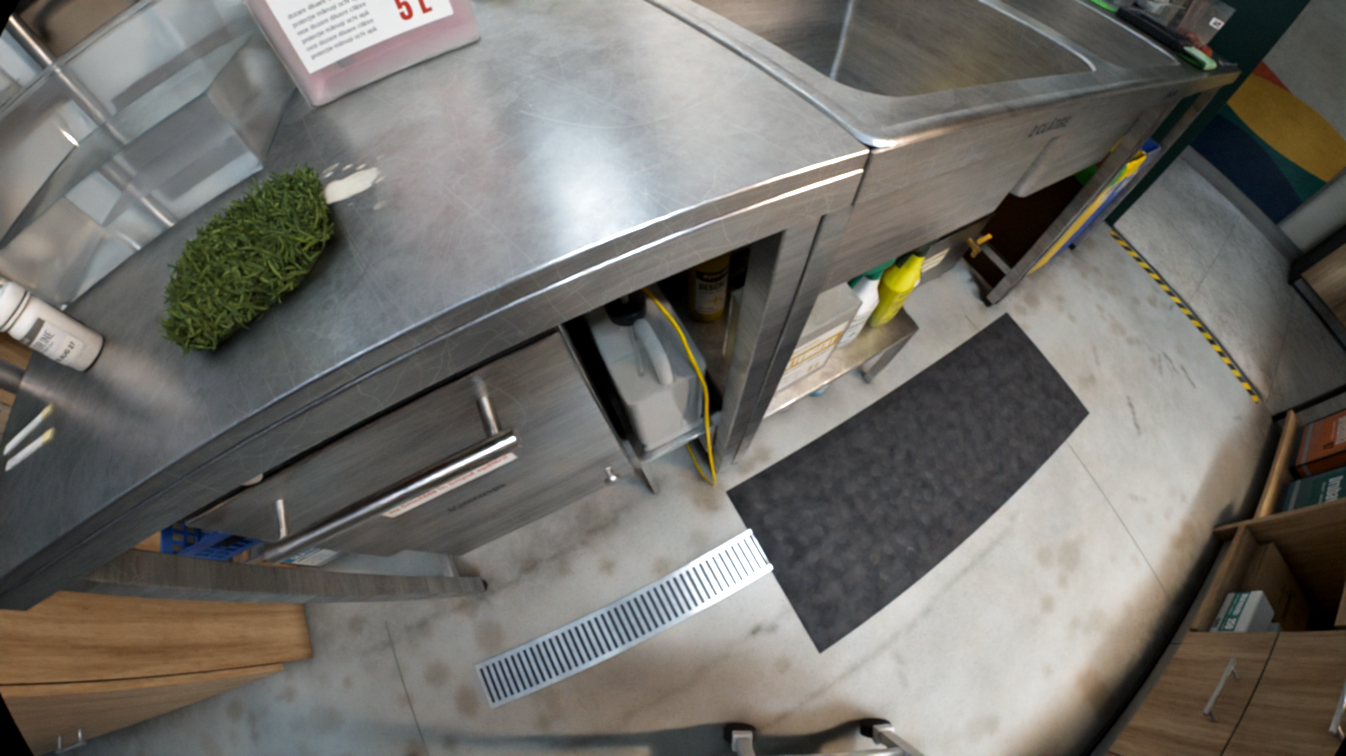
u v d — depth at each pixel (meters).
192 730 0.619
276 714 0.688
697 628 0.852
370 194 0.215
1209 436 0.990
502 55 0.303
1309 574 0.540
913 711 0.735
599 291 0.212
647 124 0.234
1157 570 0.813
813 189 0.228
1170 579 0.794
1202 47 0.533
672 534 0.955
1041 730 0.672
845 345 0.850
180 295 0.161
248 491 0.284
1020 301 1.272
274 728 0.669
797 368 0.725
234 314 0.161
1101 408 1.068
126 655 0.359
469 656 0.810
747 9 0.580
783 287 0.352
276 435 0.163
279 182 0.204
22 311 0.114
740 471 1.025
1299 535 0.571
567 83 0.266
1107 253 1.408
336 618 0.827
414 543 0.582
